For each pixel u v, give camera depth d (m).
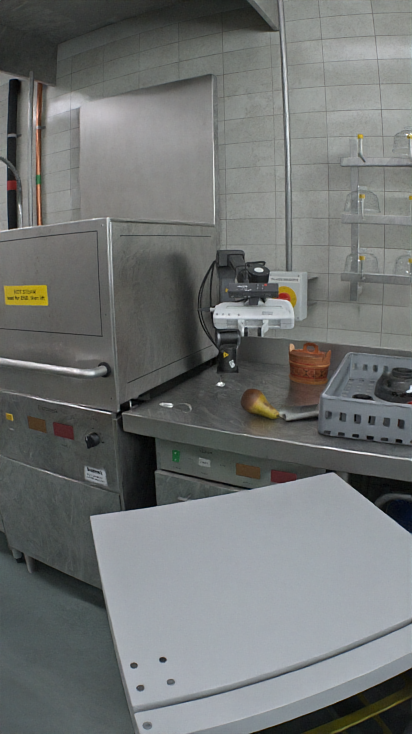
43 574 1.770
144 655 0.464
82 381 1.289
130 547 0.675
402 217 1.314
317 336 1.684
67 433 1.358
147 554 0.659
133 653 0.467
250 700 0.400
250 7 1.439
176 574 0.613
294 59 1.439
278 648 0.472
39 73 1.803
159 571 0.620
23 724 1.035
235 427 1.162
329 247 1.582
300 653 0.462
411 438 1.003
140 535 0.707
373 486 1.719
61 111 1.942
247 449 1.110
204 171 1.634
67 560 1.545
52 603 1.600
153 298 1.355
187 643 0.485
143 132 1.701
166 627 0.511
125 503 1.333
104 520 0.747
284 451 1.066
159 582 0.596
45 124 2.002
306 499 0.804
